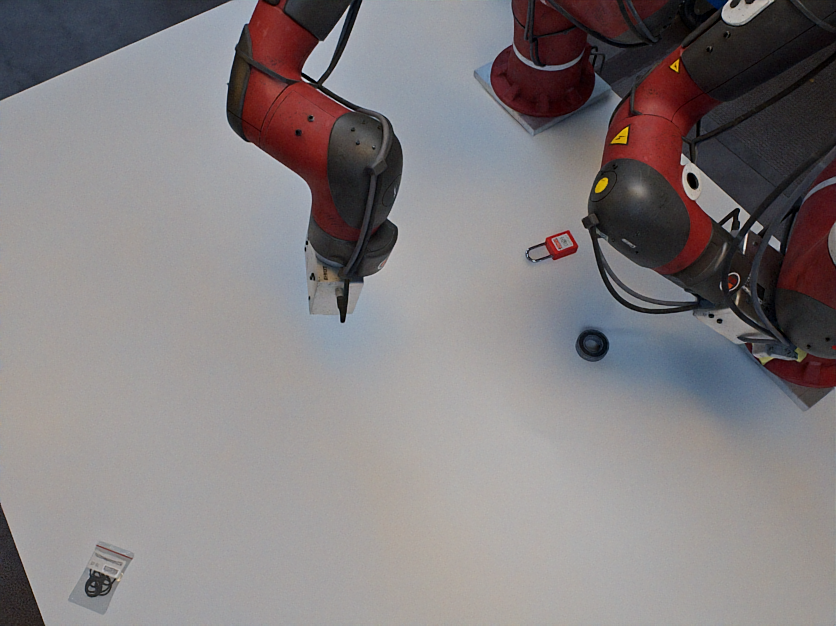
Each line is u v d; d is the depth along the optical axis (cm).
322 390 99.1
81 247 111.4
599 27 89.6
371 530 89.7
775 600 85.0
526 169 117.5
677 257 66.7
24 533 90.2
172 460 94.5
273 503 91.6
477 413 97.0
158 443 95.7
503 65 123.6
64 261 110.2
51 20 258.4
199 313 105.3
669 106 67.4
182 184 117.2
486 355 101.2
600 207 64.7
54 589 86.9
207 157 119.9
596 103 124.4
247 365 101.1
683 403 97.3
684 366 99.9
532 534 89.2
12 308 106.3
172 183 117.3
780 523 89.3
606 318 103.8
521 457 94.0
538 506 90.8
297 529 89.9
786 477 92.1
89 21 257.8
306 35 62.0
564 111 120.0
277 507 91.3
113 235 112.4
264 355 101.8
